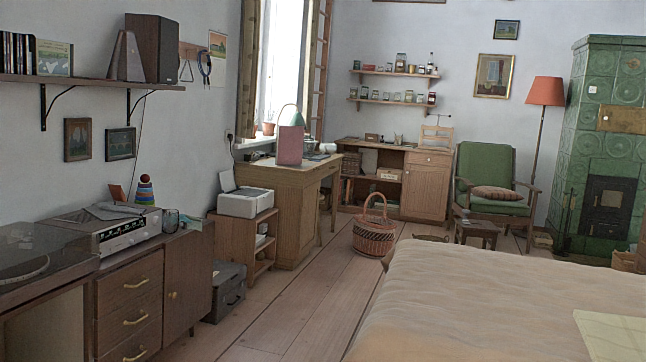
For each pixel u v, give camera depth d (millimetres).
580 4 4824
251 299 3005
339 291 3237
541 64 4998
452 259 2405
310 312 2892
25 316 1739
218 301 2636
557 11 4888
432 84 5322
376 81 5483
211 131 3143
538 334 1715
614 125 4313
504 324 1780
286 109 4557
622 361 1531
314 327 2710
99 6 2065
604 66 4277
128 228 1895
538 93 4730
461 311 1861
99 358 1713
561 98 4695
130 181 2410
